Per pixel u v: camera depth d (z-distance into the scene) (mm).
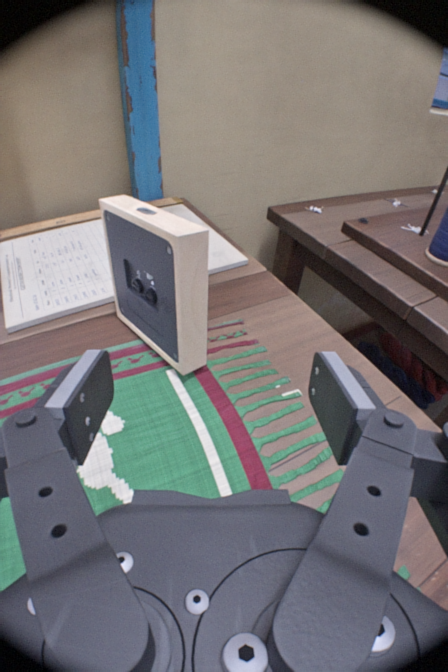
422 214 706
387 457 68
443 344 458
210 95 538
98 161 526
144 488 216
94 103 465
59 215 552
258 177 699
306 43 542
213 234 472
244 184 694
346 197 815
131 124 471
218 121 577
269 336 332
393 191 890
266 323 346
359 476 58
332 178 800
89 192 553
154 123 486
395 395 284
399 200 837
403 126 791
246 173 679
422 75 702
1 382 271
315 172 762
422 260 542
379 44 599
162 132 545
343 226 645
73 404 87
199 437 246
